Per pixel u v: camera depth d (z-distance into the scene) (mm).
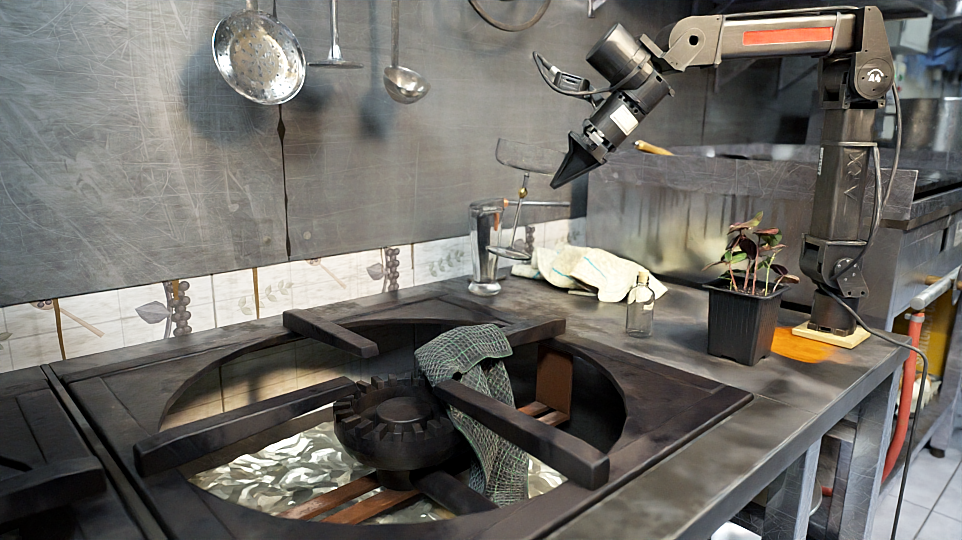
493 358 808
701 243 1250
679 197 1270
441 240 1264
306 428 980
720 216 1213
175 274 919
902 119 1809
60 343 835
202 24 883
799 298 1128
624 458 602
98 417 664
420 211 1210
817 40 833
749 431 665
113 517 502
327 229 1078
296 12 972
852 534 1038
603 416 1037
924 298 1024
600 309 1080
